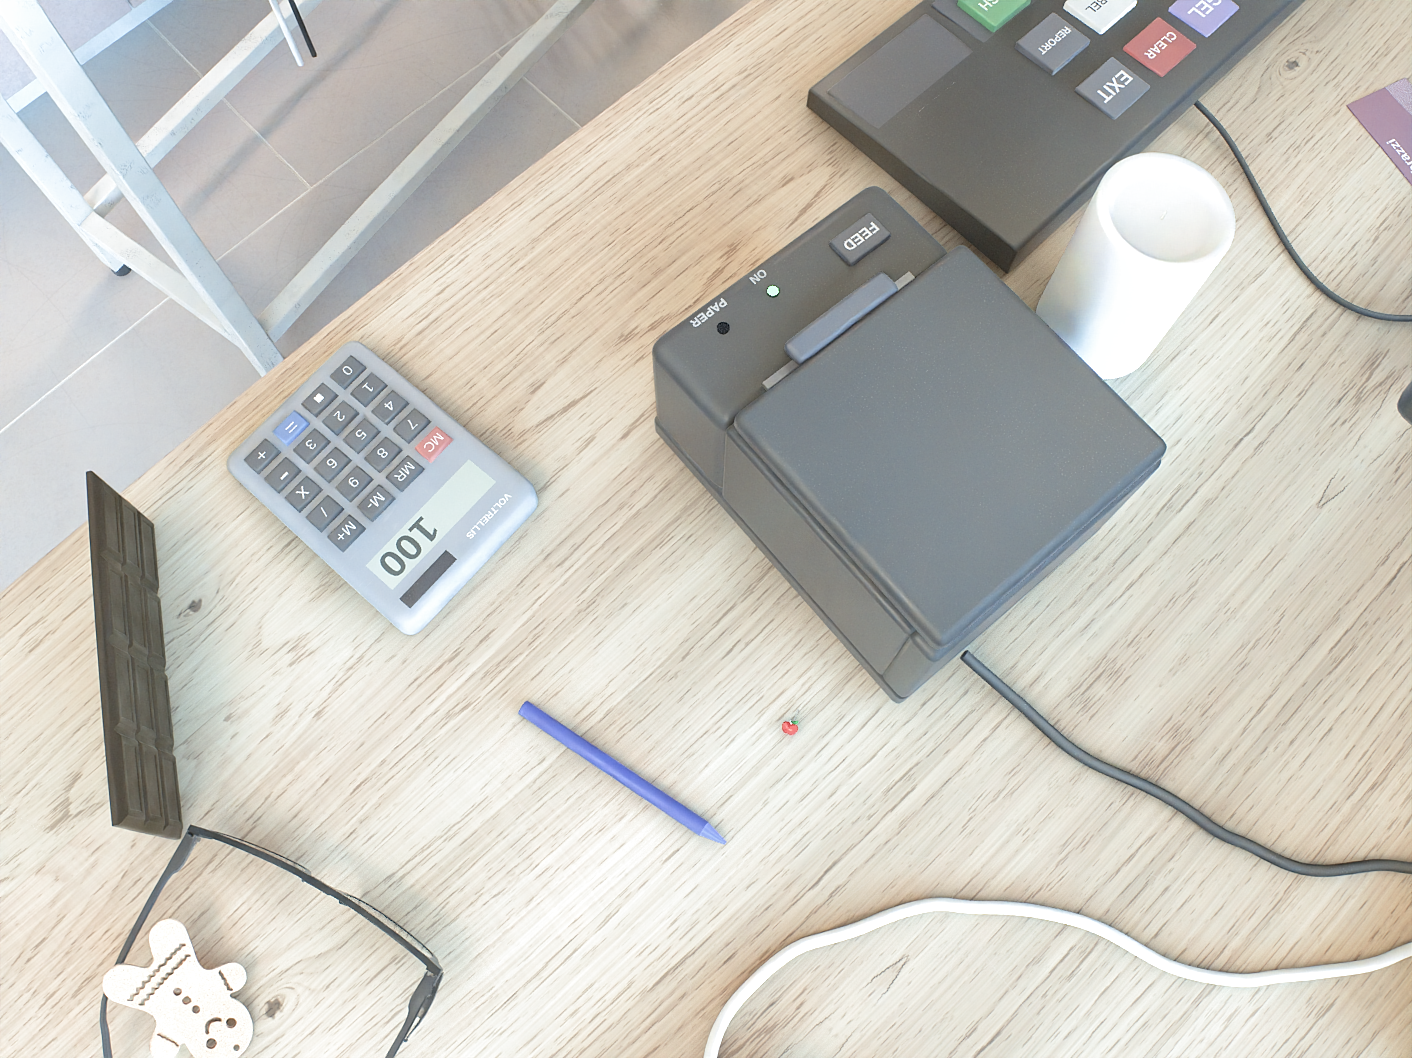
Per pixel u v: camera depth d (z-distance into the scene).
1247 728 0.581
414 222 1.573
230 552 0.621
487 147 1.611
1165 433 0.635
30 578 0.618
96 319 1.535
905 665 0.525
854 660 0.597
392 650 0.602
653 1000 0.545
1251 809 0.568
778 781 0.578
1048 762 0.578
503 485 0.611
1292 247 0.669
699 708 0.590
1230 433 0.635
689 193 0.690
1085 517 0.493
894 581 0.485
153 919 0.559
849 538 0.492
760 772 0.579
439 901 0.561
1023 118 0.672
